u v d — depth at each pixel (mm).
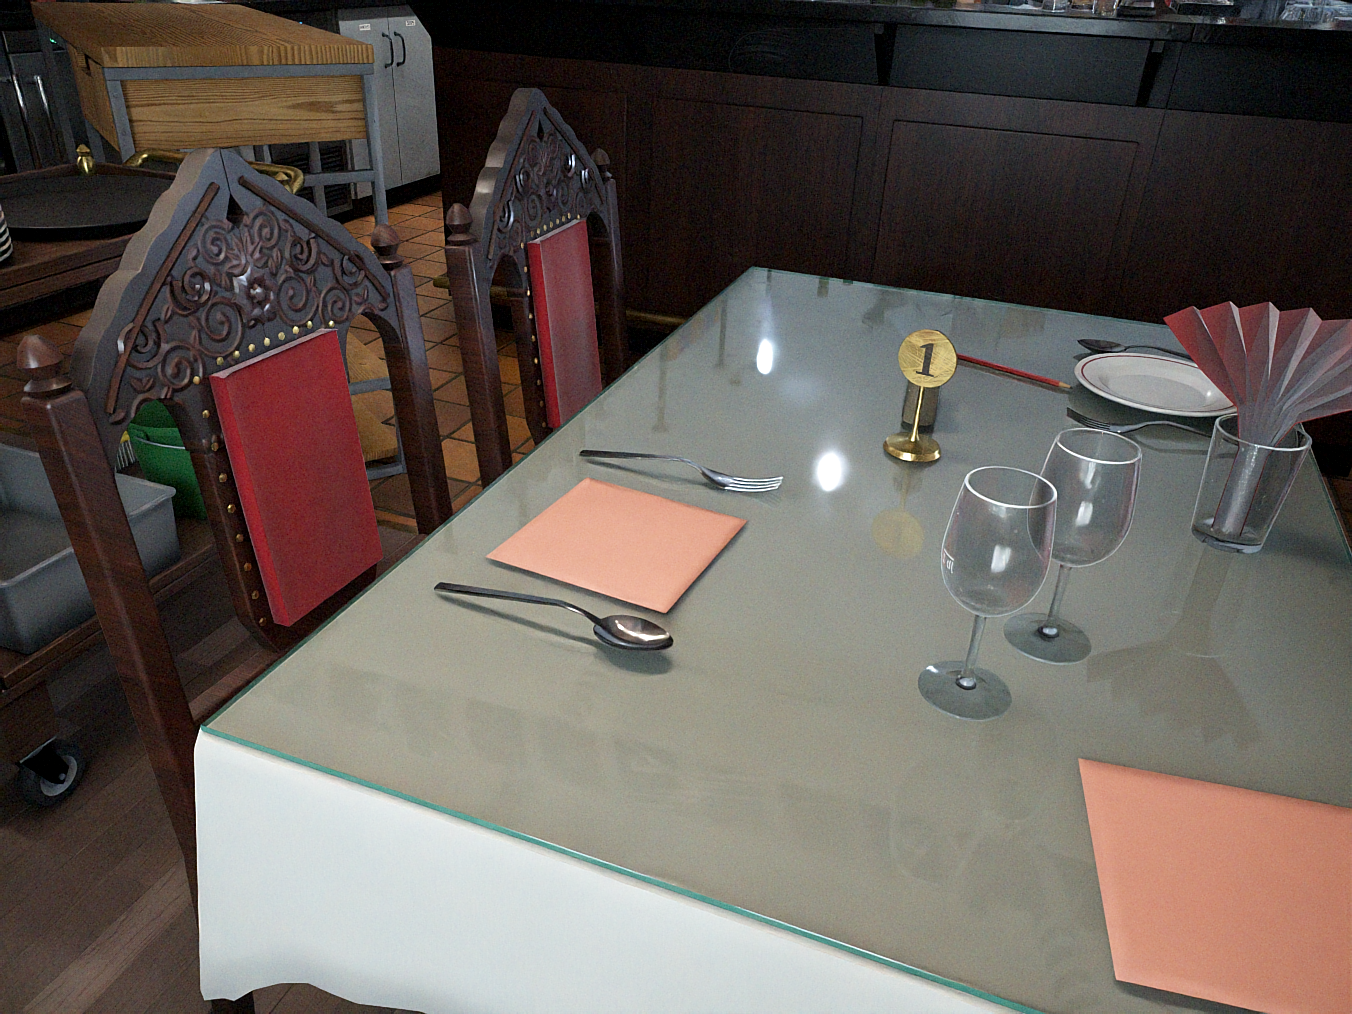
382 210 2267
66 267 1366
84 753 1680
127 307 812
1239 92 2455
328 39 2146
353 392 2409
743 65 2835
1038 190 2695
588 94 3018
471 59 3113
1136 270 2705
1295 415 862
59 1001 1300
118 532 827
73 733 1720
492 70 3104
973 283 2858
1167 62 2480
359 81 2151
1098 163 2617
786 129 2857
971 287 2865
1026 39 2564
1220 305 868
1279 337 833
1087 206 2670
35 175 1778
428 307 3713
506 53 3065
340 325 1030
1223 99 2473
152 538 1643
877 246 2908
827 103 2799
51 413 764
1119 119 2568
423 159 5079
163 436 1732
